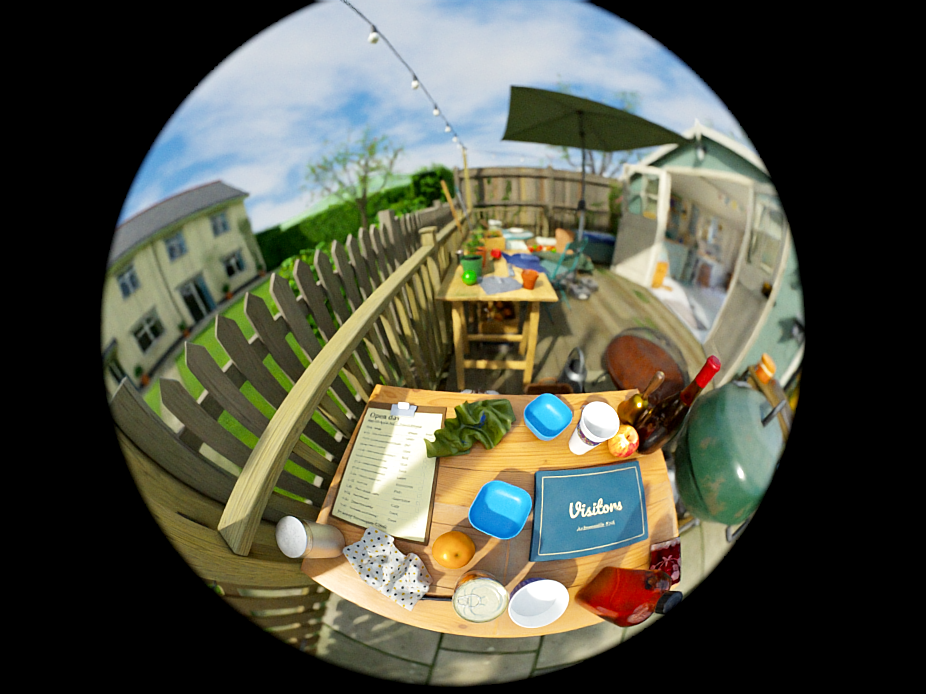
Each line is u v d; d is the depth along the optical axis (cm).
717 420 18.1
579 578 12.7
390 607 11.8
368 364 106.1
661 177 127.5
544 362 148.3
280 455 22.6
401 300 80.4
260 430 39.6
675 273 242.2
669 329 149.0
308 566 15.3
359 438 42.6
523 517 24.3
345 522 25.7
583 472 29.1
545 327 182.6
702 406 26.4
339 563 18.0
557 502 25.9
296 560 15.4
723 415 16.8
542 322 189.4
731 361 59.2
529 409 43.0
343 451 78.0
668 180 122.3
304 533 15.5
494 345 160.7
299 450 29.0
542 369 143.1
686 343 126.7
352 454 39.0
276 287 49.3
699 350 113.3
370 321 54.8
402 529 25.7
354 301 93.3
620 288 232.4
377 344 62.8
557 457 34.3
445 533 23.0
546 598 11.1
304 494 49.0
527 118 127.6
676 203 183.7
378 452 39.7
